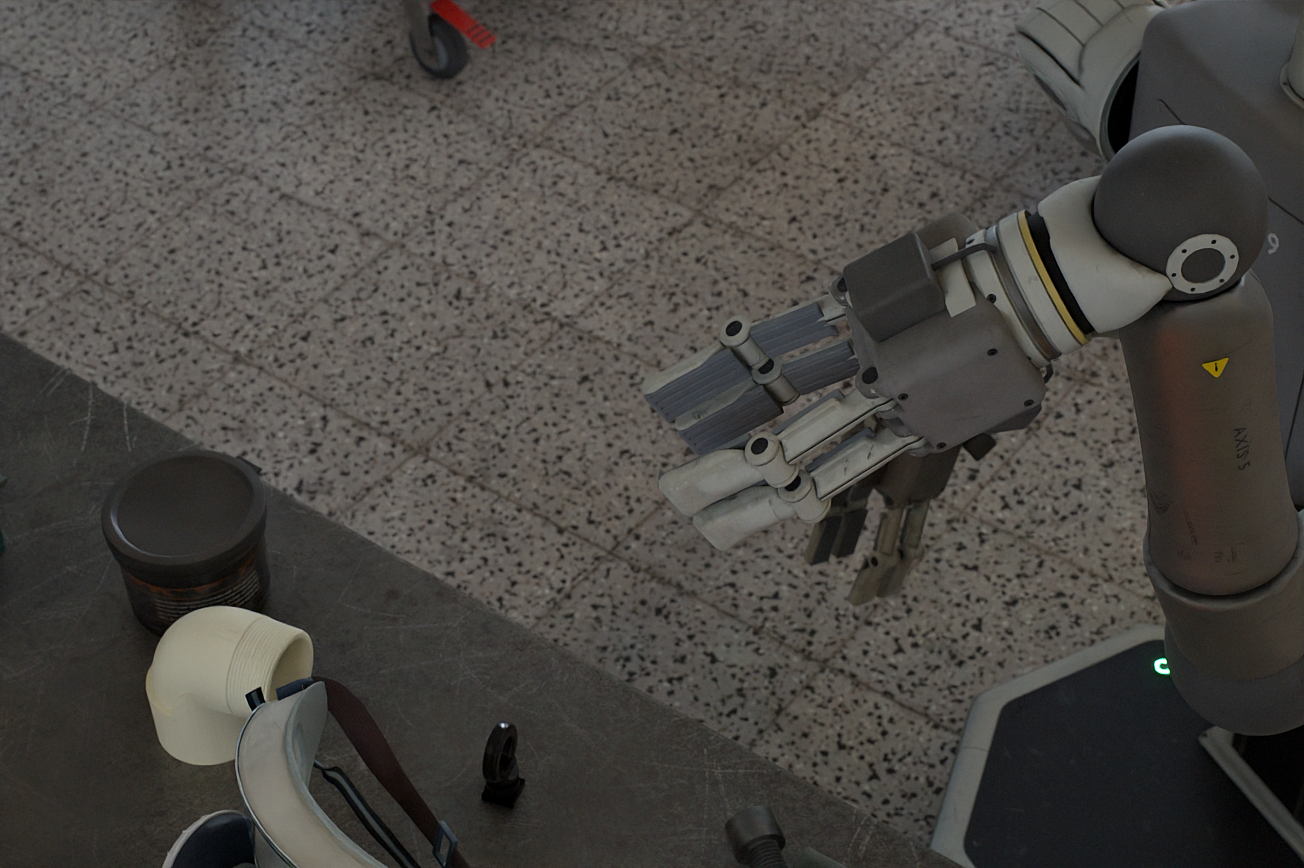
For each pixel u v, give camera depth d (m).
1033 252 0.928
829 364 1.017
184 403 2.874
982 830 2.011
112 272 3.082
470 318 2.981
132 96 3.405
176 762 1.348
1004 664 2.502
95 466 1.545
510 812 1.313
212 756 1.340
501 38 3.486
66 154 3.298
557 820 1.307
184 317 3.004
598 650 2.539
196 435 2.828
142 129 3.338
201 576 1.373
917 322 0.944
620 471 2.755
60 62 3.487
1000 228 0.946
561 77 3.399
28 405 1.594
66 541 1.491
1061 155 3.213
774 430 0.961
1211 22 1.507
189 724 1.320
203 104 3.381
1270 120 1.420
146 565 1.365
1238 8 1.520
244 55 3.478
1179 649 1.137
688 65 3.412
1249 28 1.501
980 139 3.247
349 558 1.471
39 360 1.631
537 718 1.365
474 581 2.625
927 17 3.496
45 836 1.308
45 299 3.044
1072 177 3.173
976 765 2.068
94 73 3.458
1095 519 2.665
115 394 2.892
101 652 1.416
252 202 3.190
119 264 3.095
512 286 3.028
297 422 2.840
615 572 2.629
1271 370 0.975
